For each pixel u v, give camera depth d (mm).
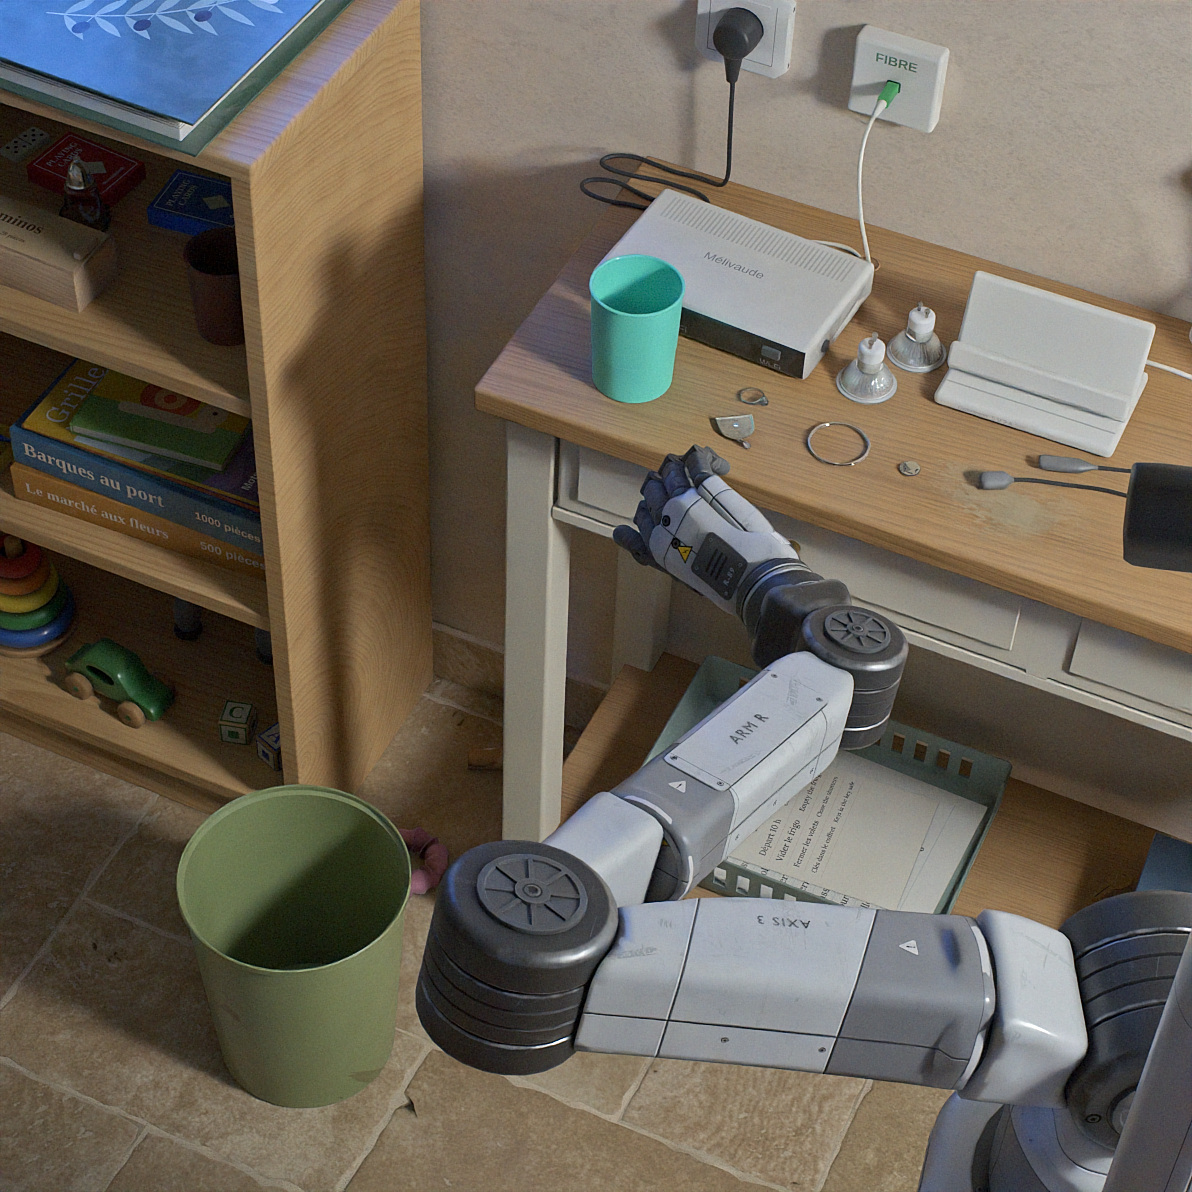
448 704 2963
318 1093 2574
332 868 2603
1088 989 1496
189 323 2390
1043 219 2202
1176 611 1968
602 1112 2605
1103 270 2210
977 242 2248
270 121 2134
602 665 2863
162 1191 2531
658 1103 2613
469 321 2586
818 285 2155
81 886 2775
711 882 2531
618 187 2382
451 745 2921
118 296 2413
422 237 2504
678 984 1430
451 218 2501
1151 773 2602
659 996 1433
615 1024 1444
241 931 2631
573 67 2310
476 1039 1434
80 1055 2632
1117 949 1497
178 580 2561
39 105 2151
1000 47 2105
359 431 2522
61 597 2876
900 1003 1449
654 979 1427
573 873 1451
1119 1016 1471
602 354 2079
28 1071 2619
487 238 2498
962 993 1455
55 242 2390
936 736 2609
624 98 2309
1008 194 2200
